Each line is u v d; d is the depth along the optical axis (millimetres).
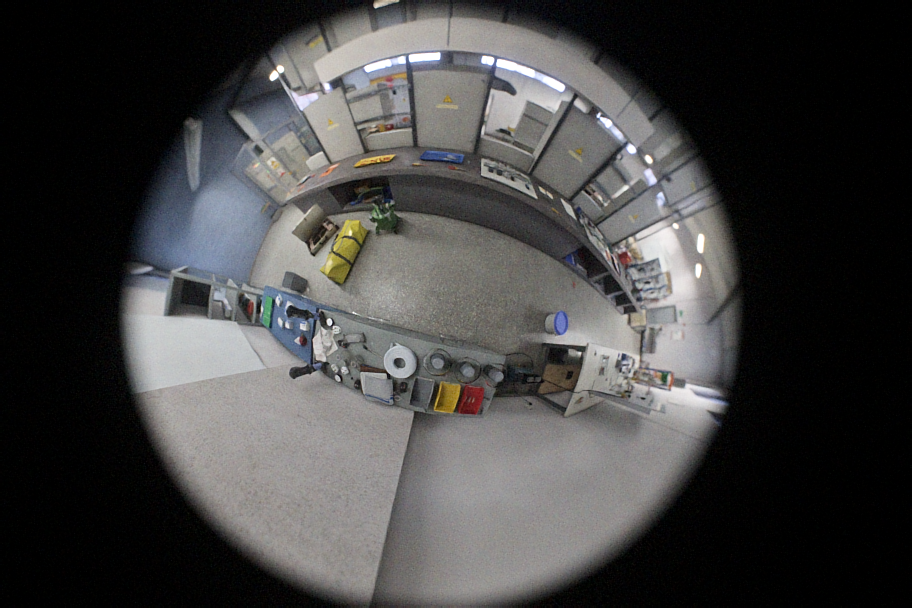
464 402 759
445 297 1645
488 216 1524
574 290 1656
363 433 412
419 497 174
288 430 183
